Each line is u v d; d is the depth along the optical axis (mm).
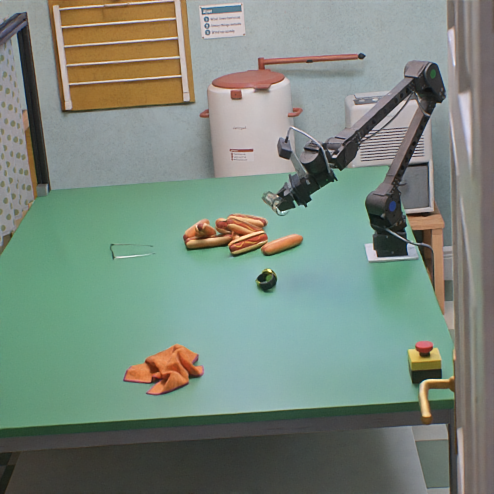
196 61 5082
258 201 4100
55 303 3339
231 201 4125
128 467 3509
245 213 3983
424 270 3353
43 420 2663
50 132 5198
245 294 3289
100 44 5050
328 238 3677
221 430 2648
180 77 5087
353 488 3299
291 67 5080
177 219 3980
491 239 969
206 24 5025
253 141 4750
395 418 2633
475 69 979
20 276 3572
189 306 3238
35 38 5067
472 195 1117
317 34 5032
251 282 3372
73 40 5048
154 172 5244
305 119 5151
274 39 5043
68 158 5233
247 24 5026
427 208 4925
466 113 1278
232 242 3578
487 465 1036
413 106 4781
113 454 3591
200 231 3644
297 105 5132
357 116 4788
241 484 3367
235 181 4357
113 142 5205
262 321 3099
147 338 3053
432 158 5193
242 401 2674
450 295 5182
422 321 3017
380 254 3454
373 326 3011
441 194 5244
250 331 3043
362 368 2786
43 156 4365
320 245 3622
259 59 5002
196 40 5053
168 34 5030
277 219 3895
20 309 3316
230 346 2965
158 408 2674
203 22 5022
